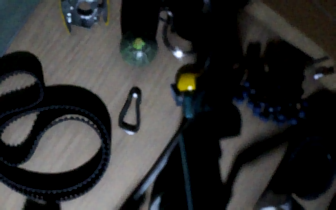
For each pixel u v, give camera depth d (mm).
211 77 519
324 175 635
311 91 715
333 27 615
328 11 620
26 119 907
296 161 656
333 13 616
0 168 910
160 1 836
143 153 824
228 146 769
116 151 842
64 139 878
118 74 856
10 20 855
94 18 876
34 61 915
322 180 635
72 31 895
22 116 884
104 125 849
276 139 735
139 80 842
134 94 832
